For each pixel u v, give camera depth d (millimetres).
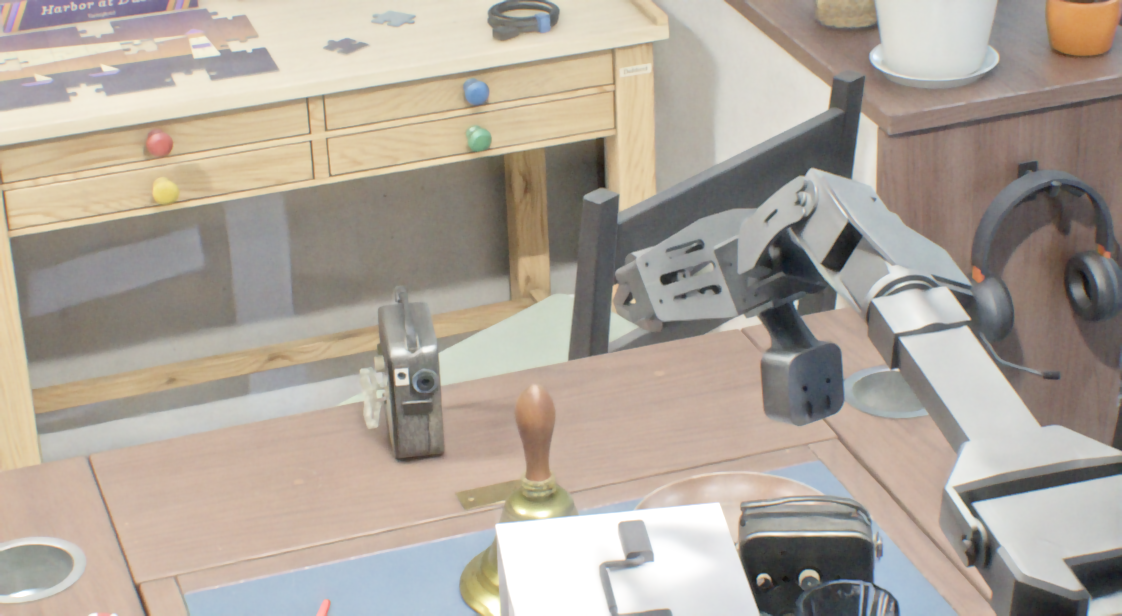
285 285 3797
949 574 2046
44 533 2160
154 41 3204
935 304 1429
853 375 2346
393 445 2231
